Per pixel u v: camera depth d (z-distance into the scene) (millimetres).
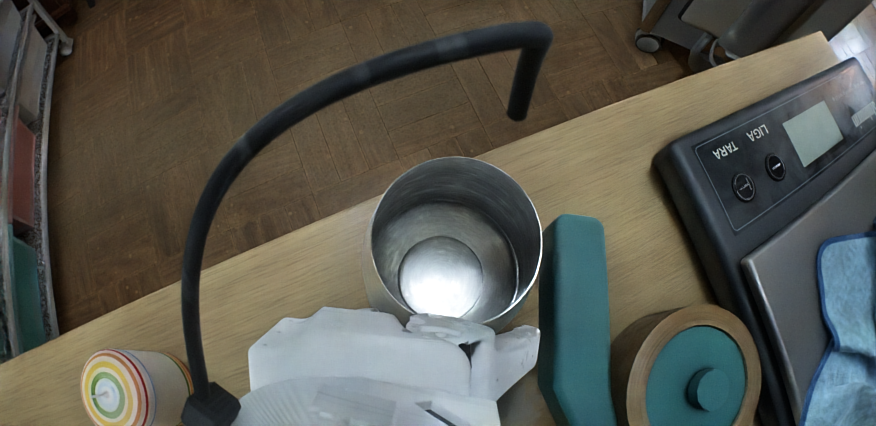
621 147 339
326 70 1158
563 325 258
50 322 810
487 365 156
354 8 1217
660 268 317
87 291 947
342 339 129
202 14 1183
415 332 141
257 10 1196
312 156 1094
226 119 1101
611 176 332
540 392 288
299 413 96
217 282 289
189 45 1152
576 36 1252
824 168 308
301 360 129
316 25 1193
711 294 315
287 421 92
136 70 1119
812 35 408
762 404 273
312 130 1111
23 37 822
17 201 794
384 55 62
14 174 792
